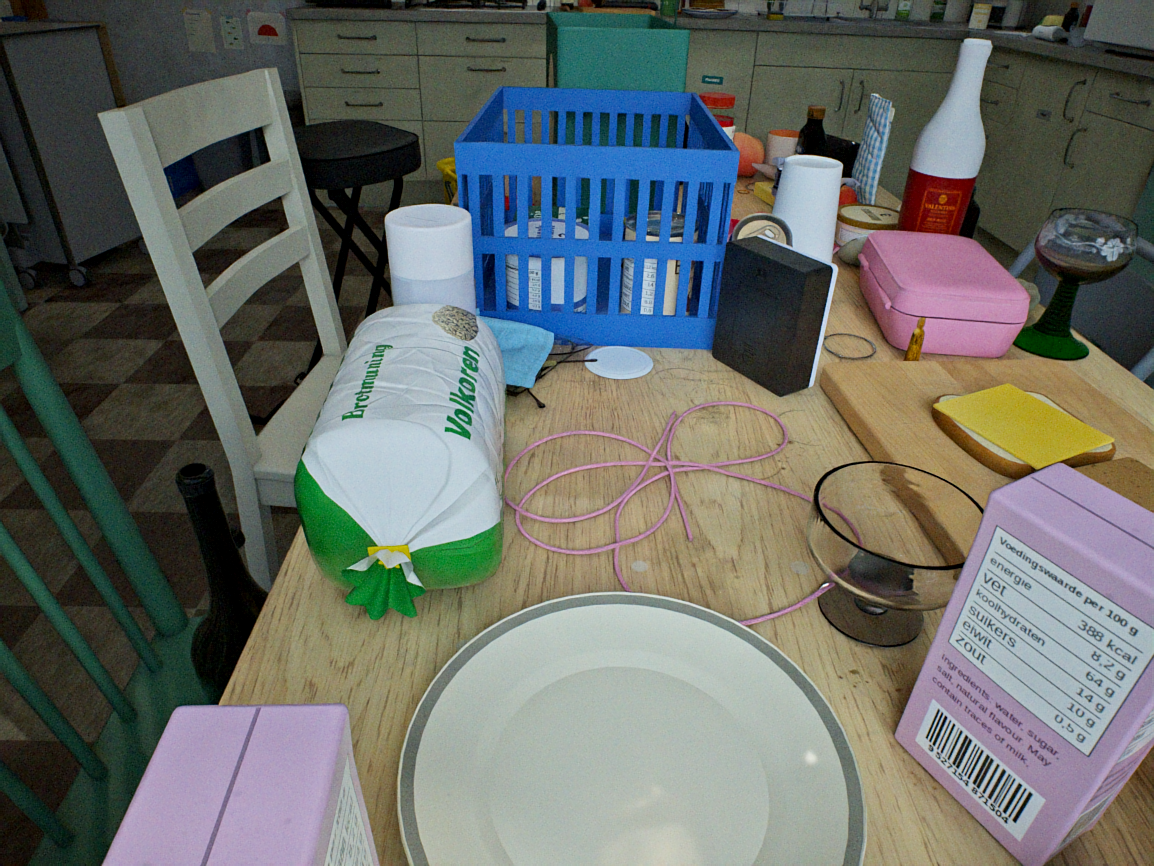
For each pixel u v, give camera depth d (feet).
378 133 5.468
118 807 2.155
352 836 0.709
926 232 3.091
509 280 2.620
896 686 1.388
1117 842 1.140
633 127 3.290
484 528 1.451
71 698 4.189
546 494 1.859
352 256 10.419
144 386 7.212
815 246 2.773
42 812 1.976
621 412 2.202
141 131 2.846
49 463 6.095
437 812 1.105
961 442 1.950
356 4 11.853
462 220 1.856
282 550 5.300
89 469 2.331
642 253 2.395
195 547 5.295
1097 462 1.888
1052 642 0.969
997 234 10.372
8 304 2.049
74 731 2.137
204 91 3.356
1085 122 8.589
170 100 3.086
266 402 7.018
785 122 11.662
